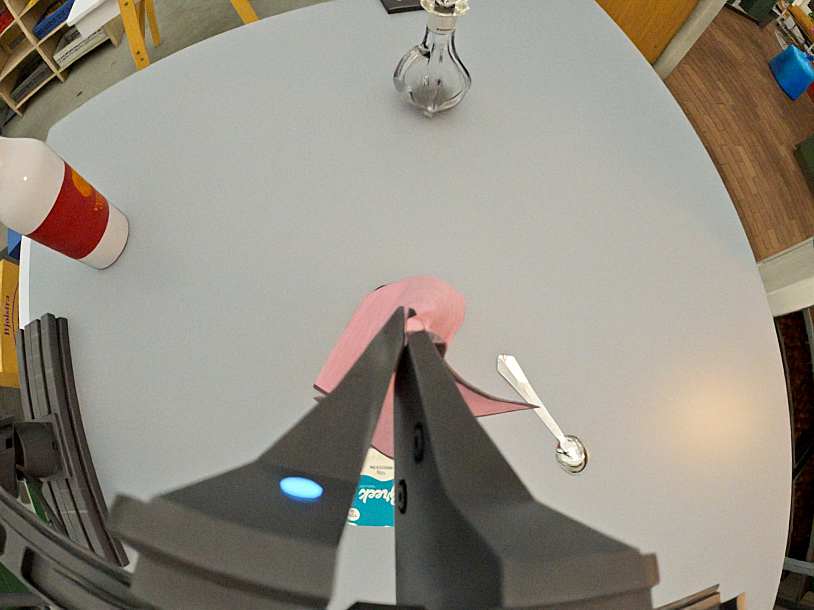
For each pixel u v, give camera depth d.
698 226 0.404
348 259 0.370
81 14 0.506
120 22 1.435
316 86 0.408
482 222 0.384
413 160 0.393
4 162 0.158
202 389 0.339
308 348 0.352
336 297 0.362
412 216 0.381
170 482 0.319
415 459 0.076
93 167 0.378
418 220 0.380
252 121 0.395
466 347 0.360
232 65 0.413
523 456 0.343
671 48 1.303
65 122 0.393
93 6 0.514
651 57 1.415
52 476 0.262
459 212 0.384
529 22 0.455
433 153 0.396
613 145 0.416
